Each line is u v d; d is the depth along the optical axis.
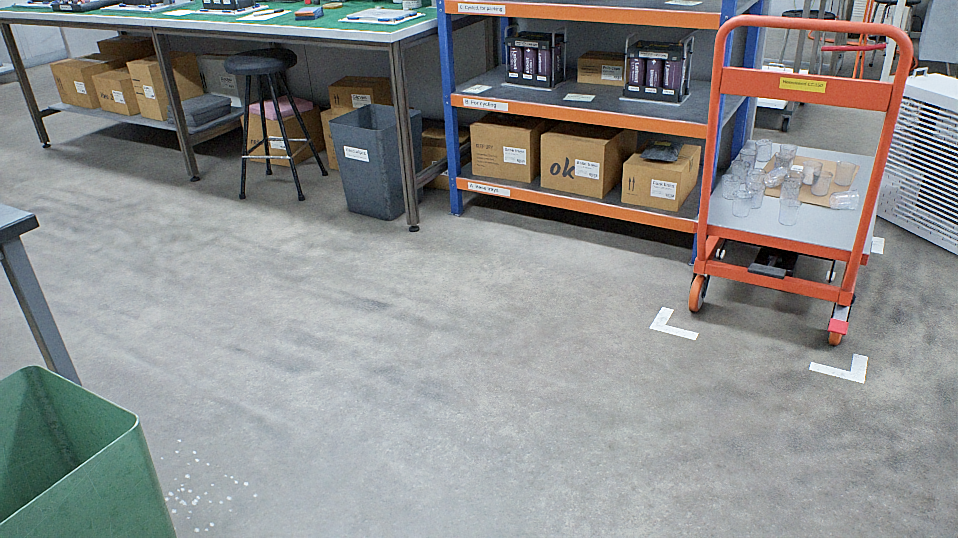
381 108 3.115
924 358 2.042
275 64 3.005
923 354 2.058
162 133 4.286
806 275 2.483
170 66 3.270
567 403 1.950
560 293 2.454
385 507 1.656
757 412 1.880
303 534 1.596
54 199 3.439
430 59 3.403
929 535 1.504
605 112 2.481
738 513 1.590
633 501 1.637
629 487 1.675
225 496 1.705
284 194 3.343
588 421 1.883
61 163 3.904
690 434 1.820
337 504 1.670
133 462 1.182
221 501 1.691
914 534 1.509
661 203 2.581
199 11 3.120
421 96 3.533
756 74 1.780
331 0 3.232
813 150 2.619
